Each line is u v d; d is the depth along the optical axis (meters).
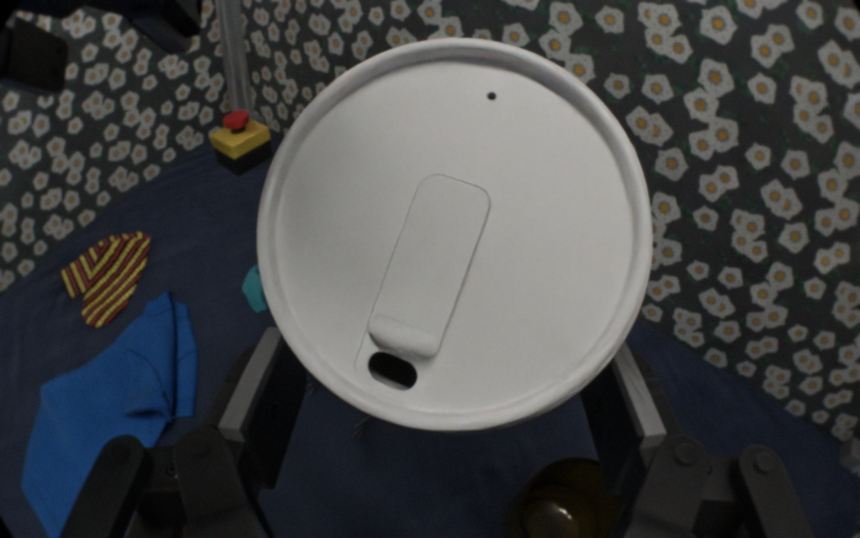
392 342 0.083
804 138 0.237
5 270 0.399
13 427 0.288
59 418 0.290
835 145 0.218
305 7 0.469
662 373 0.409
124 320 0.410
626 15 0.279
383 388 0.090
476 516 0.312
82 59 0.385
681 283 0.394
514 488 0.330
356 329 0.090
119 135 0.503
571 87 0.082
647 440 0.076
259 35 0.552
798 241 0.284
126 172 0.545
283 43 0.534
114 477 0.060
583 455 0.350
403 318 0.088
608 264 0.083
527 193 0.086
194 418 0.347
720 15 0.230
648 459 0.075
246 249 0.496
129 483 0.060
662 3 0.254
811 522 0.272
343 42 0.473
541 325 0.084
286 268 0.094
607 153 0.084
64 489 0.261
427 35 0.404
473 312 0.087
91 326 0.398
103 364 0.350
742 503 0.059
